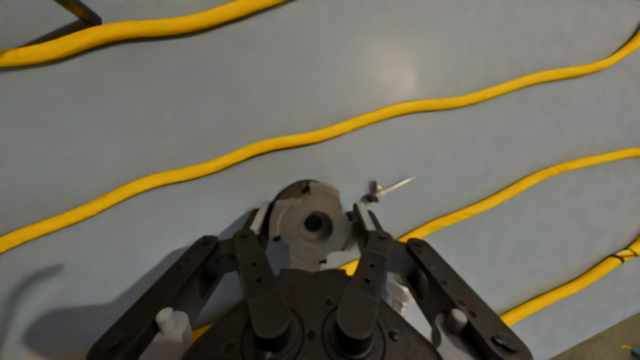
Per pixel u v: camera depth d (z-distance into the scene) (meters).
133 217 0.154
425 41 0.181
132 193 0.147
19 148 0.139
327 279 0.087
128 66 0.146
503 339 0.065
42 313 0.150
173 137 0.154
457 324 0.072
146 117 0.150
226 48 0.155
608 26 0.213
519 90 0.202
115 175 0.150
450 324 0.074
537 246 0.222
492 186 0.206
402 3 0.175
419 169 0.191
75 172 0.146
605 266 0.232
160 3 0.146
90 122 0.145
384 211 0.188
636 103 0.228
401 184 0.182
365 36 0.172
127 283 0.158
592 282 0.228
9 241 0.136
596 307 0.245
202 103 0.156
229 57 0.156
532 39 0.199
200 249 0.102
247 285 0.077
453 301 0.078
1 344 0.147
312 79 0.168
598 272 0.230
